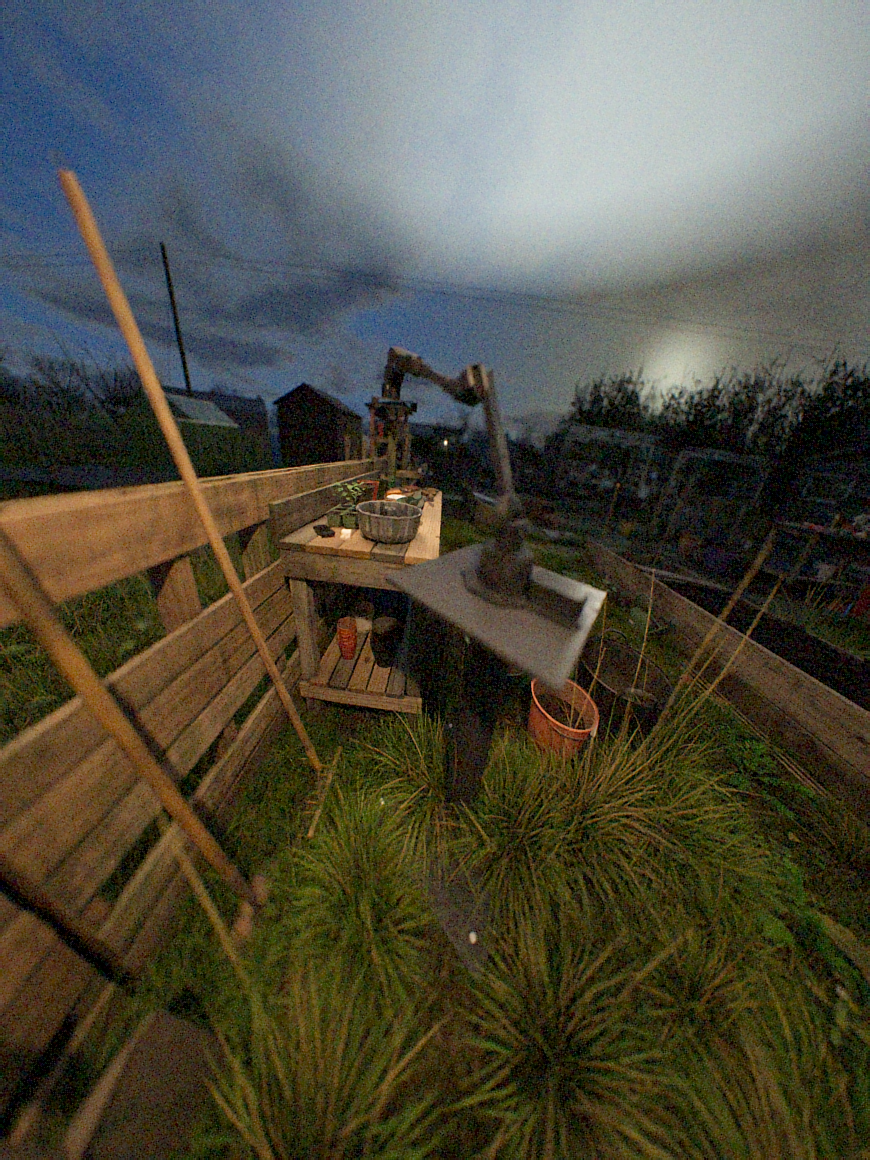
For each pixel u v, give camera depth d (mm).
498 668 646
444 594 564
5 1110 397
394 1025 535
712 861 762
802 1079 513
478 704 693
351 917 644
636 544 5006
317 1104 464
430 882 760
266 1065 492
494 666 643
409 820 855
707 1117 435
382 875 713
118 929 482
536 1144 439
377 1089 459
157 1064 385
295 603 967
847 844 891
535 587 532
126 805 490
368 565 873
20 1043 352
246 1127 417
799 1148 428
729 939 676
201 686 660
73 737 404
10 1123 400
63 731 391
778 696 1310
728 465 10083
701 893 746
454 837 864
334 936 650
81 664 365
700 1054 529
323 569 889
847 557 3343
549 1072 499
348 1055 482
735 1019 553
